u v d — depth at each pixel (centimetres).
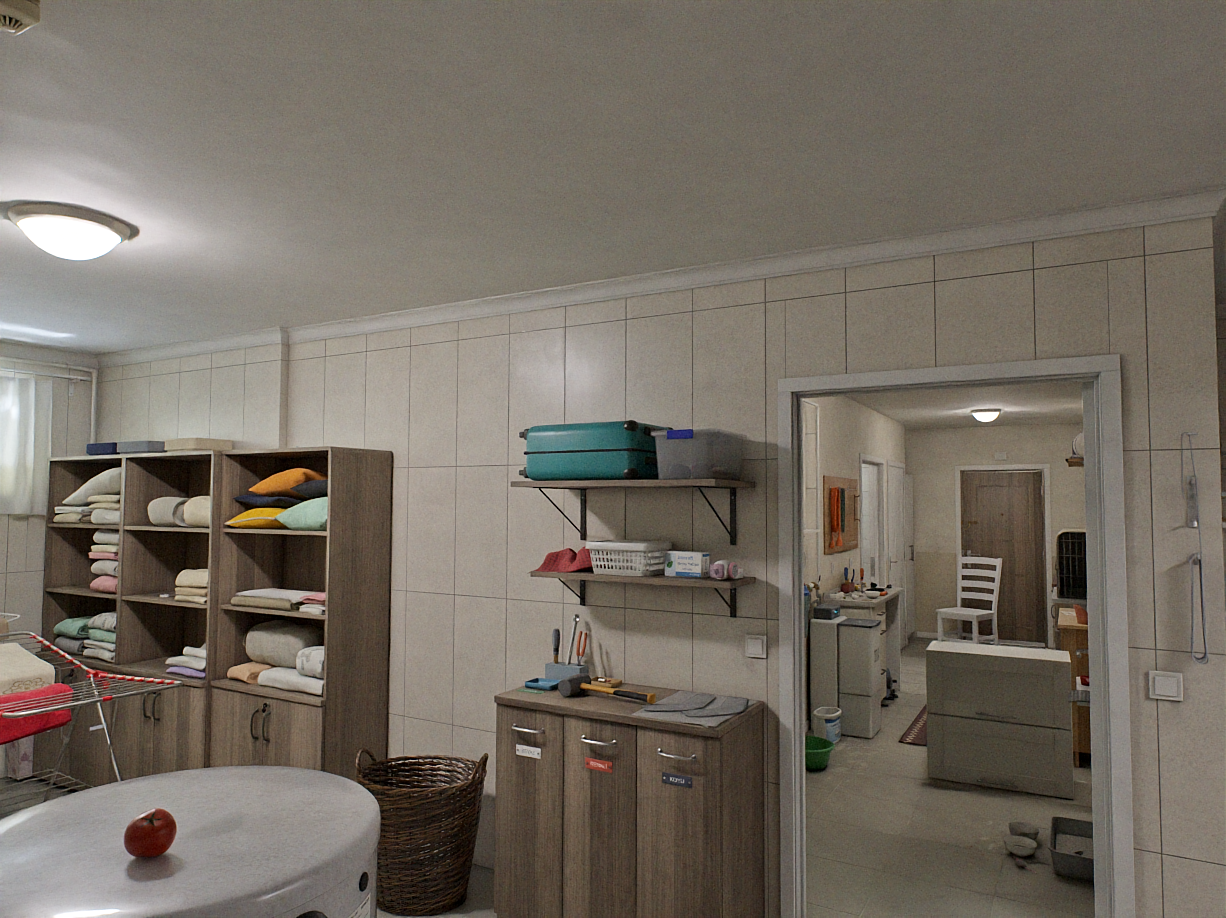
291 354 442.4
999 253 269.2
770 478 304.8
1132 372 249.1
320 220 267.8
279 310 394.5
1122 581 246.7
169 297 370.2
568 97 185.7
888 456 865.5
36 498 489.1
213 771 147.5
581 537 344.1
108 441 518.5
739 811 277.8
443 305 380.2
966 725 474.7
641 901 275.3
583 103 188.4
